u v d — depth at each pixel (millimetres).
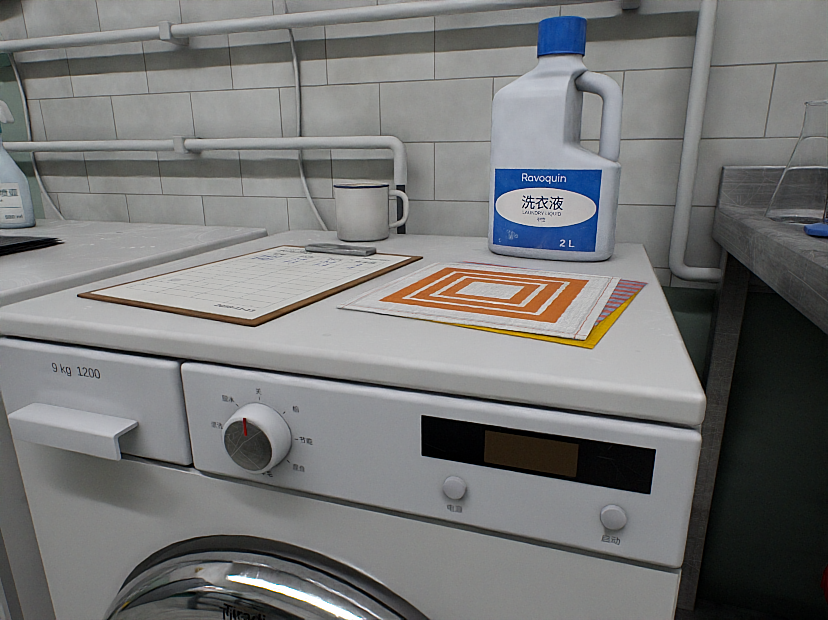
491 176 724
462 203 962
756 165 808
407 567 423
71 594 577
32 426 474
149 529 508
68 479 526
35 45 1103
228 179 1099
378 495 408
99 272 677
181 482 478
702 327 895
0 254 765
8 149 1201
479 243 831
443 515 395
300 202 1062
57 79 1166
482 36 879
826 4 734
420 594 426
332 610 416
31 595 626
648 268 650
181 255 809
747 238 648
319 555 460
